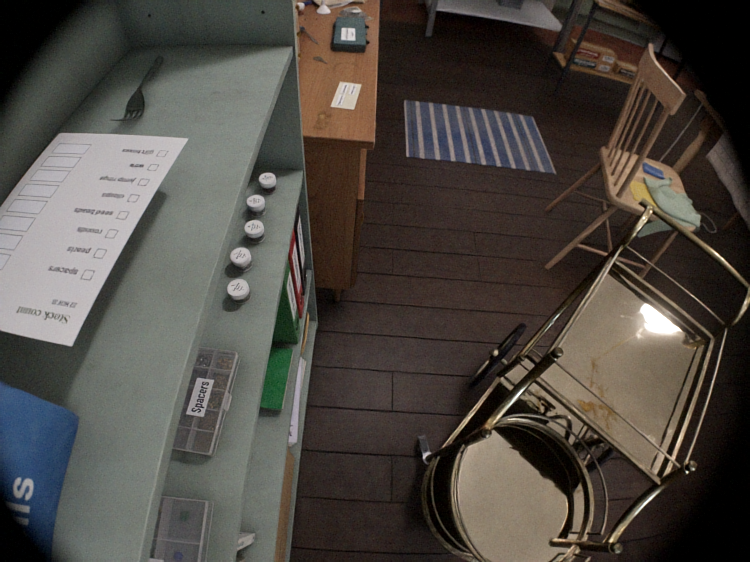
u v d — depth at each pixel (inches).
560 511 28.60
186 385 10.06
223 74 18.04
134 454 8.61
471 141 81.86
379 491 44.03
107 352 9.94
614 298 32.64
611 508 43.61
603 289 33.10
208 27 19.16
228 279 22.80
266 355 20.36
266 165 28.25
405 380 51.71
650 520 42.57
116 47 18.52
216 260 11.83
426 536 41.56
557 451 31.28
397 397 50.37
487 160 78.57
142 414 9.14
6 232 9.79
